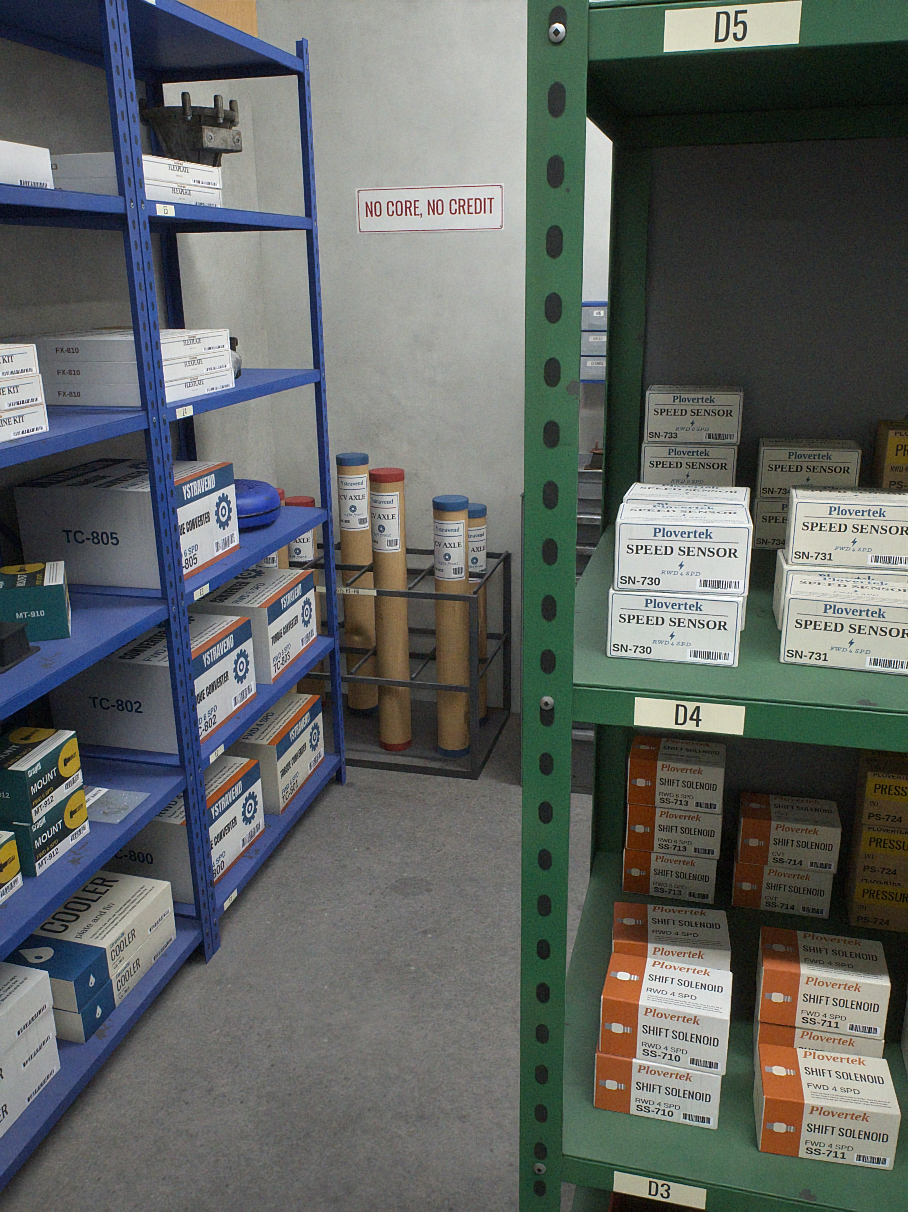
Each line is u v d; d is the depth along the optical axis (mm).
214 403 2325
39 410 1808
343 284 3505
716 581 698
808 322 1016
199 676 2420
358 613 3630
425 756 3434
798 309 1014
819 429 1043
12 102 2299
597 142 3172
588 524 2966
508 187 3277
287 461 3756
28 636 1963
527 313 621
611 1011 827
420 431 3595
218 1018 2285
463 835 3009
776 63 730
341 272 3495
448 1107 2033
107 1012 2141
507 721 3762
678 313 1044
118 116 1892
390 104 3290
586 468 3329
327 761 3253
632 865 1142
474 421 3536
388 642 3352
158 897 2308
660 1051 826
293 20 3287
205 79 2762
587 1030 946
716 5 551
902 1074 890
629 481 1094
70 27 2266
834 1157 801
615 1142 825
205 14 2174
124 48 1896
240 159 3353
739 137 958
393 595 3211
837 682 683
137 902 2277
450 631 3285
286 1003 2328
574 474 644
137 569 2286
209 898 2454
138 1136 1975
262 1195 1845
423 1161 1911
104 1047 2063
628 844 1134
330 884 2778
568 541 658
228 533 2546
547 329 621
